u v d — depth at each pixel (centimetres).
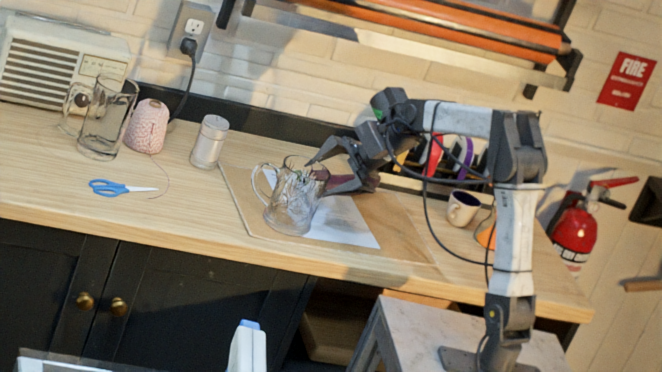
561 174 344.8
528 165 264.3
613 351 374.4
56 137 296.9
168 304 290.4
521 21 310.0
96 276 283.8
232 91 321.6
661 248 360.1
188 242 279.9
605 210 351.8
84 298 282.3
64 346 290.9
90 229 275.4
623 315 368.9
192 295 290.1
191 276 286.9
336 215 304.1
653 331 373.1
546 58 312.5
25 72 299.0
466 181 267.5
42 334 289.7
